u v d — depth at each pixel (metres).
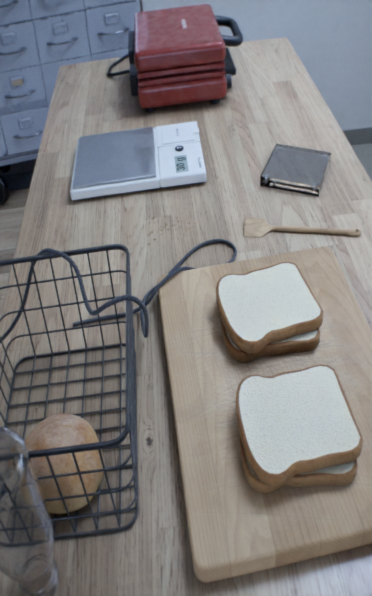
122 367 0.680
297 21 2.560
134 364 0.638
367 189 0.906
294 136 1.044
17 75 2.410
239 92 1.196
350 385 0.605
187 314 0.702
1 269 2.407
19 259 0.633
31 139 2.572
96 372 0.678
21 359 0.696
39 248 0.861
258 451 0.526
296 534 0.495
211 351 0.656
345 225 0.843
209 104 1.165
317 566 0.496
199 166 0.951
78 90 1.273
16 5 2.263
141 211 0.909
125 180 0.935
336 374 0.582
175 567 0.506
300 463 0.514
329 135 1.039
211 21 1.180
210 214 0.888
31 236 0.885
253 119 1.104
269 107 1.136
